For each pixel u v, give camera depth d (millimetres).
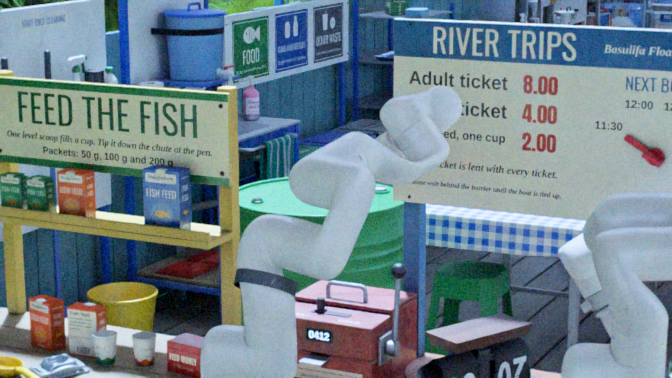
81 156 3477
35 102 3509
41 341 3415
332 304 3043
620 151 2849
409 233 3115
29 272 5662
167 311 6336
